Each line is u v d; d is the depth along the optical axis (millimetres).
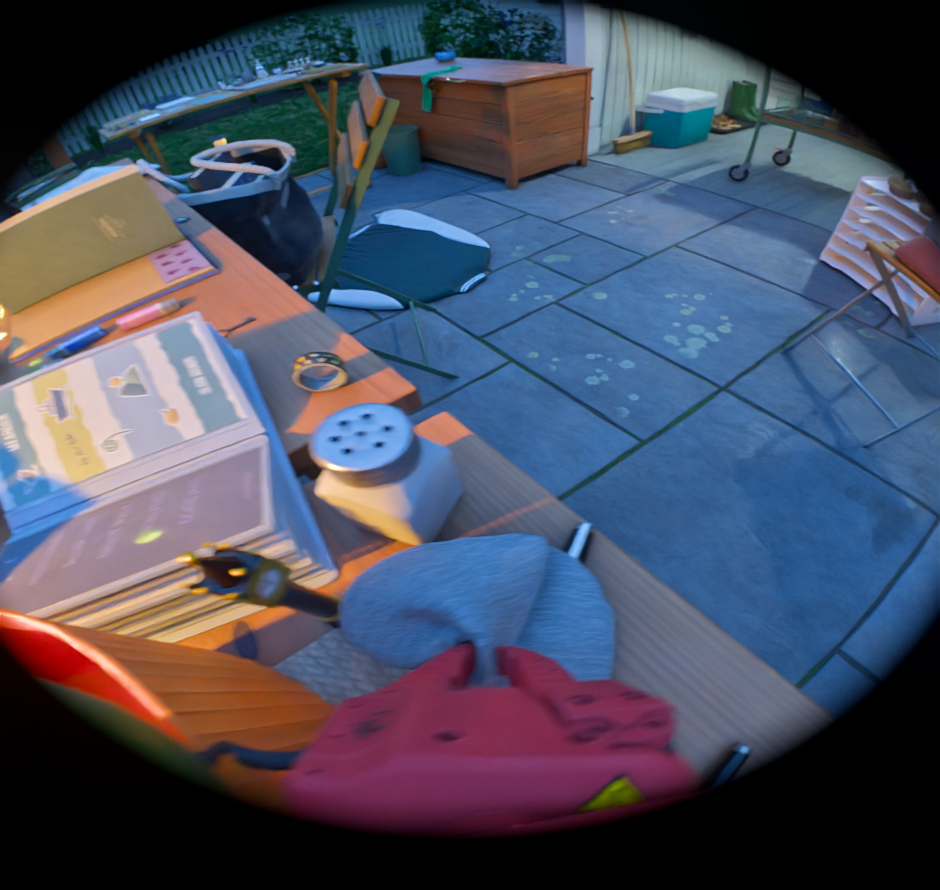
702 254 1609
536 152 2042
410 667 153
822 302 1373
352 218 807
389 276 1643
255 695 120
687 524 938
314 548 235
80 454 270
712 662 183
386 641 157
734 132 2567
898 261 811
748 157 1890
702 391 1175
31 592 187
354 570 230
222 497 227
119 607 188
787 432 1062
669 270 1556
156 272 464
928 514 870
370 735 75
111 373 284
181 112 1546
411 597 156
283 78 1670
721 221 1768
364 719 83
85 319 418
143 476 272
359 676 191
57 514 260
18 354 394
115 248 470
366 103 717
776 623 780
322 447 171
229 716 98
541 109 1865
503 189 2146
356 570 230
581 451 1090
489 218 1941
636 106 2366
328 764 67
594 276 1570
